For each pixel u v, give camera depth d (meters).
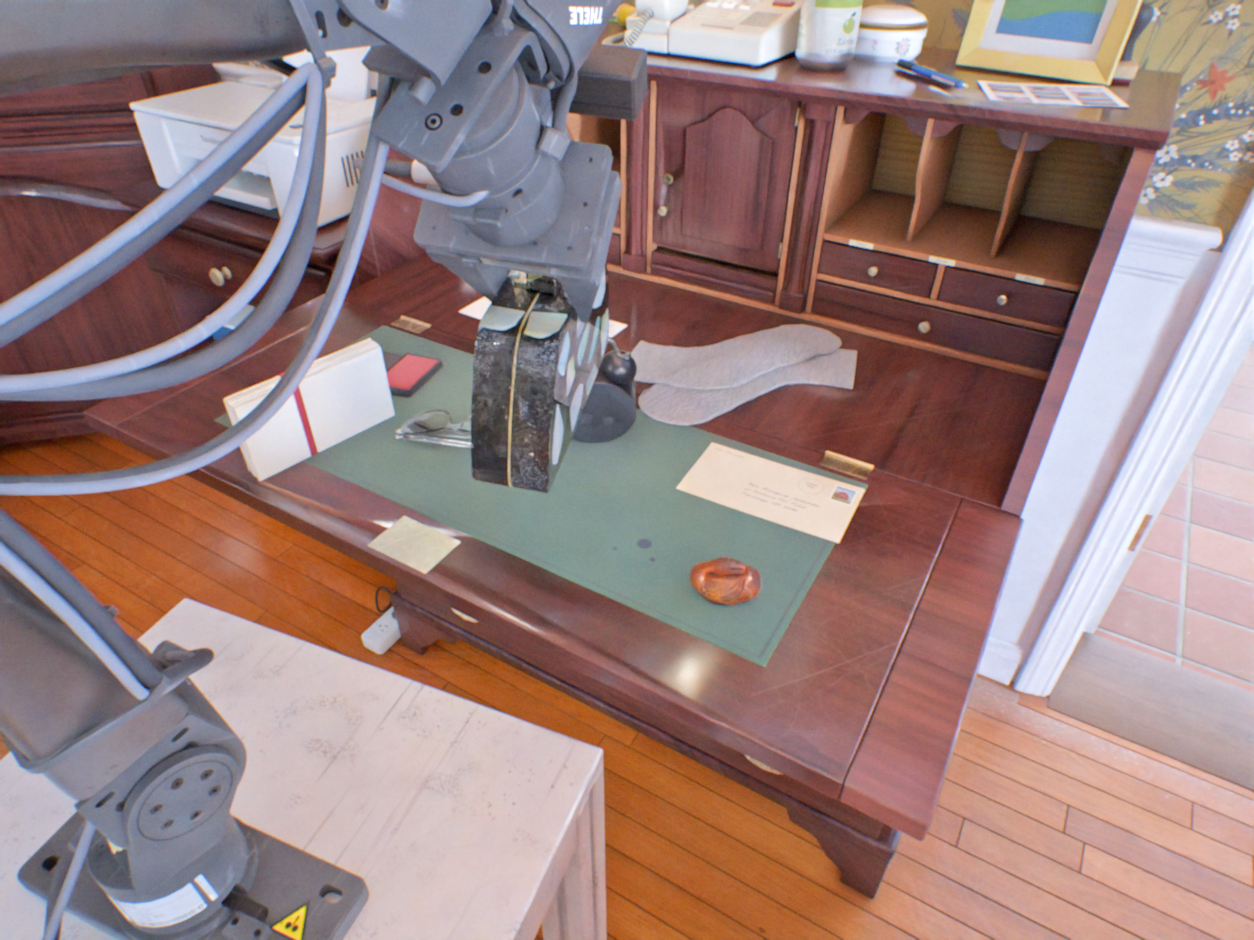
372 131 0.351
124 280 1.873
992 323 0.965
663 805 1.341
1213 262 1.024
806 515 0.763
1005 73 0.910
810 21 0.890
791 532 0.745
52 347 1.924
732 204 1.054
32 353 1.921
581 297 0.502
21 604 0.290
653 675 0.616
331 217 1.349
